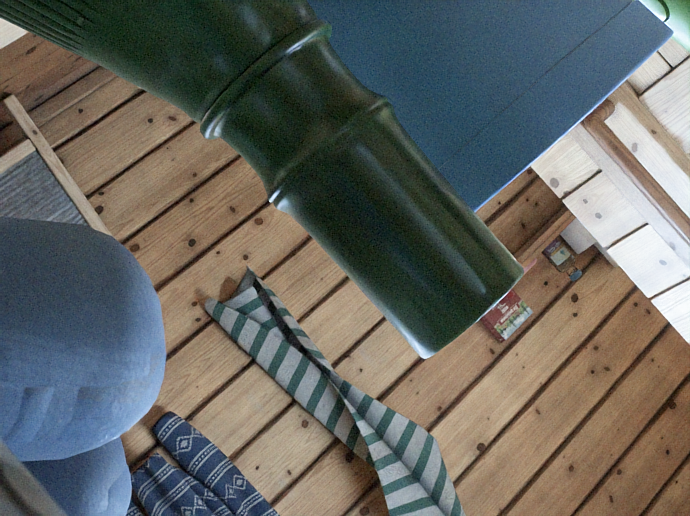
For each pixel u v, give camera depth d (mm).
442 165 211
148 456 2694
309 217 168
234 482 2671
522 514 2989
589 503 3071
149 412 2728
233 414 2801
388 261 164
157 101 3014
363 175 163
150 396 75
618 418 3195
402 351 3024
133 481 2558
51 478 81
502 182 205
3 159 2629
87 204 2724
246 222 2990
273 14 164
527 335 3179
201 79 164
